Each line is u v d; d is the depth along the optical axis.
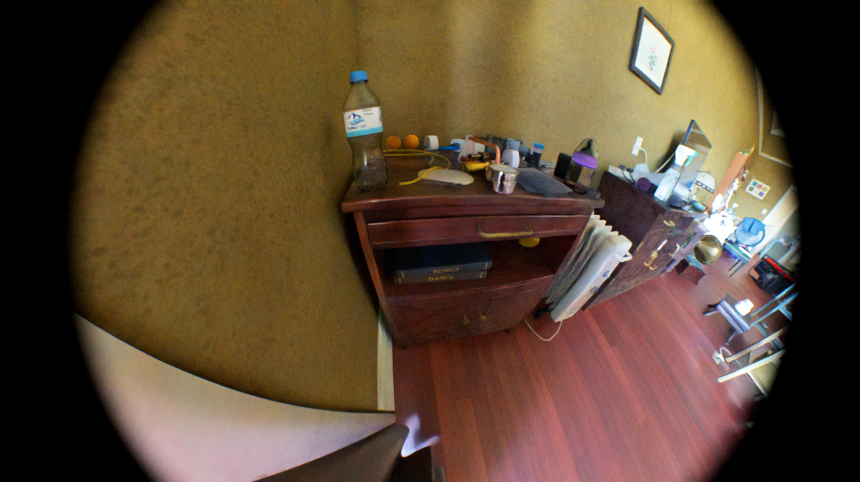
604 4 0.229
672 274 1.054
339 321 0.322
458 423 0.537
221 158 0.085
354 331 0.396
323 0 0.145
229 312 0.091
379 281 0.440
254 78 0.095
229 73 0.067
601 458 0.301
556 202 0.336
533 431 0.472
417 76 0.471
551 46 0.391
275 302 0.153
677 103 0.431
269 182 0.152
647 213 0.496
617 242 0.468
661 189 0.428
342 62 0.299
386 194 0.304
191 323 0.056
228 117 0.082
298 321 0.190
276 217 0.168
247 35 0.065
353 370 0.334
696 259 0.958
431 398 0.624
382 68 0.437
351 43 0.324
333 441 0.156
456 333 0.713
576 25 0.317
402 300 0.504
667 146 0.634
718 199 0.763
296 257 0.207
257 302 0.126
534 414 0.529
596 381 0.576
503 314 0.654
